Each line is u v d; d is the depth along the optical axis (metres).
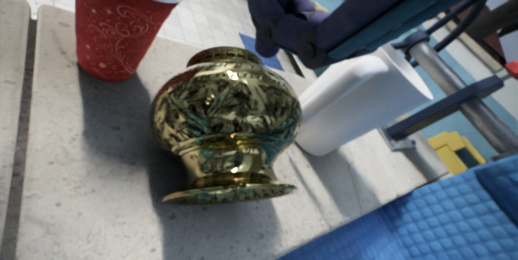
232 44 2.147
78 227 0.153
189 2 2.104
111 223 0.165
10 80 0.177
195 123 0.146
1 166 0.149
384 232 0.543
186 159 0.166
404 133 0.648
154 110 0.161
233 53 0.188
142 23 0.175
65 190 0.159
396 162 0.565
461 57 1.767
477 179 0.498
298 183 0.308
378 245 0.502
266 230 0.239
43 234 0.142
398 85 0.254
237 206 0.234
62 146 0.172
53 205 0.152
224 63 0.156
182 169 0.221
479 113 0.533
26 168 0.157
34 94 0.183
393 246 0.534
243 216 0.232
